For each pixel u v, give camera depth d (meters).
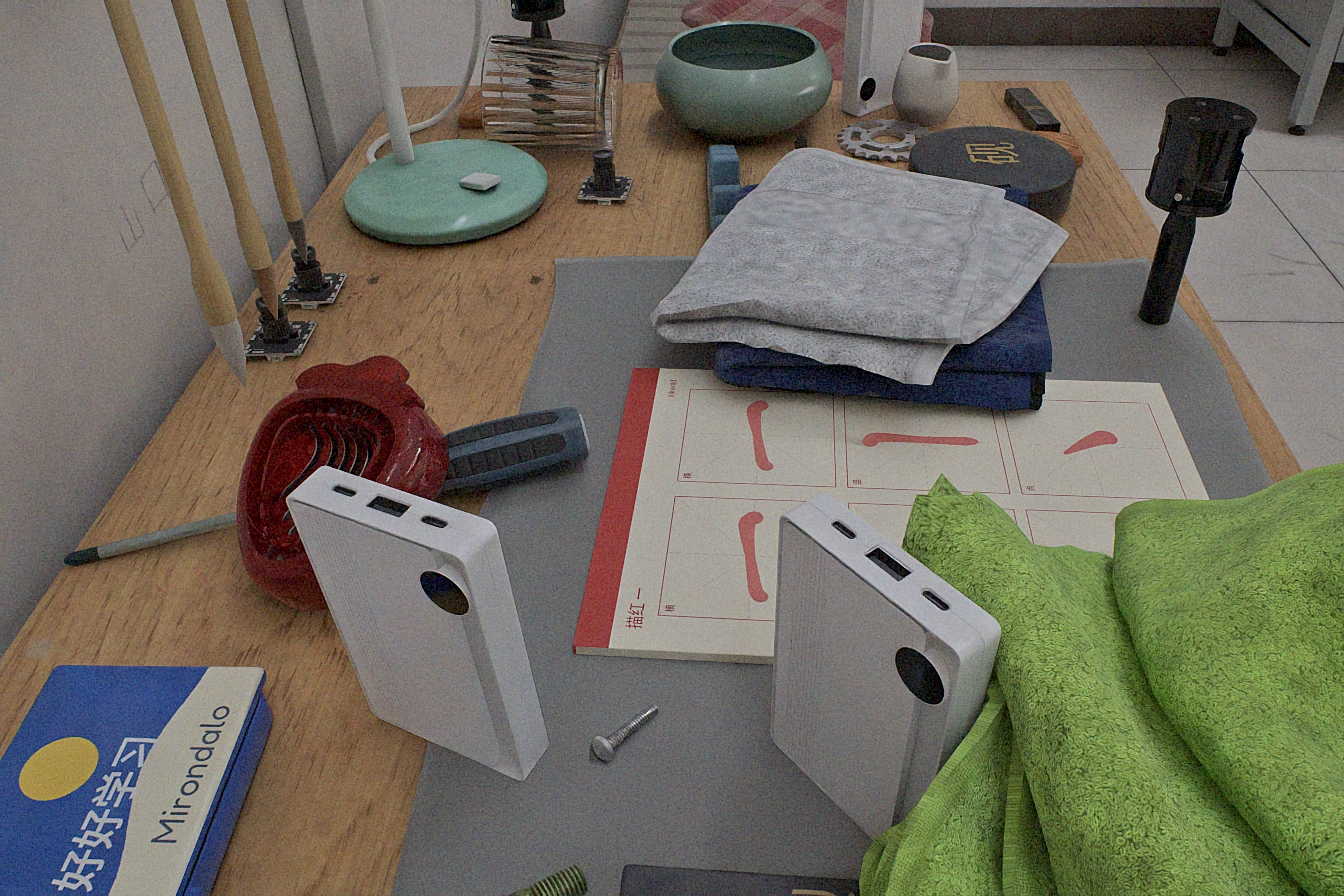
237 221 0.474
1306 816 0.249
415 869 0.344
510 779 0.369
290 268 0.661
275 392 0.558
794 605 0.324
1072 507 0.459
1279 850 0.252
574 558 0.453
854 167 0.637
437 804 0.363
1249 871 0.258
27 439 0.470
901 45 0.806
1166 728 0.302
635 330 0.587
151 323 0.569
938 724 0.291
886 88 0.819
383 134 0.820
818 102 0.760
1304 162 2.283
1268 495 0.333
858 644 0.304
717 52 0.834
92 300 0.516
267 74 0.701
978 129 0.713
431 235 0.664
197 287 0.440
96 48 0.514
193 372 0.614
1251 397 0.526
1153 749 0.295
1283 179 2.222
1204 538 0.337
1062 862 0.255
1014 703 0.272
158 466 0.514
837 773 0.347
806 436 0.503
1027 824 0.278
